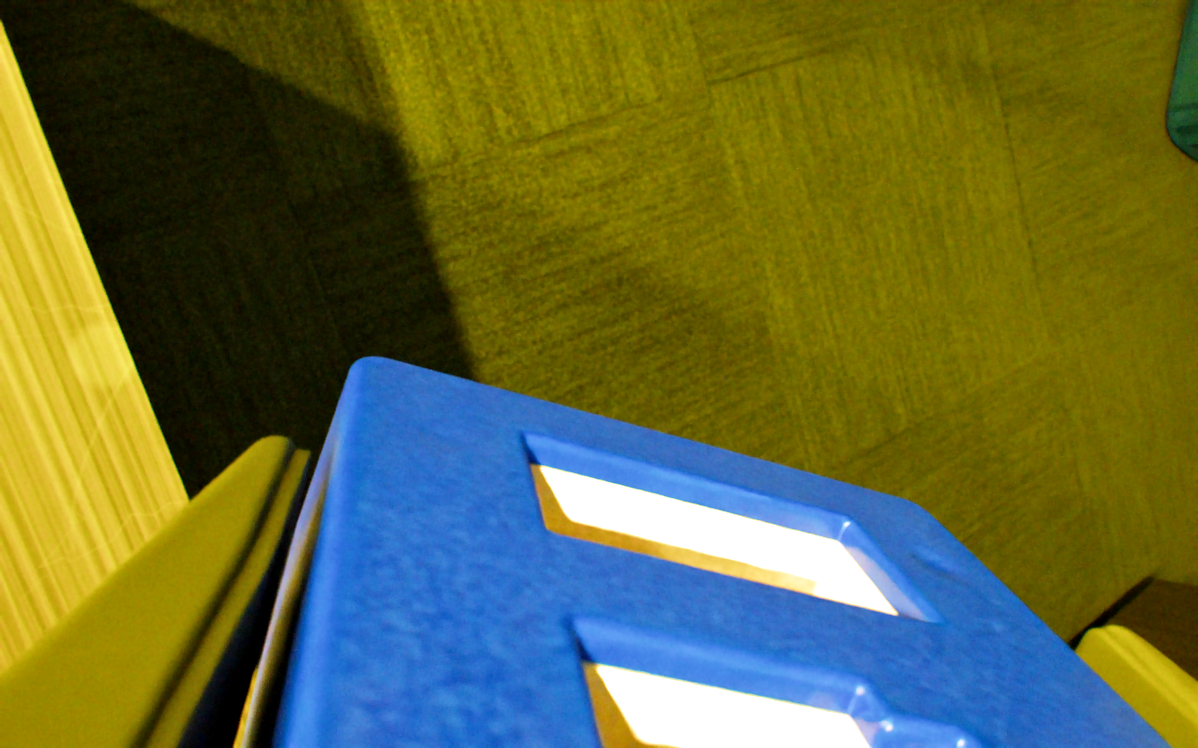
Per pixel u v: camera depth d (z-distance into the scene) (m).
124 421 0.198
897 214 1.339
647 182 1.131
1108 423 1.597
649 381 1.141
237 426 0.909
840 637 0.058
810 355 1.267
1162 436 1.678
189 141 0.881
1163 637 1.428
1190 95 1.630
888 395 1.341
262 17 0.910
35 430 0.190
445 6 1.000
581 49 1.082
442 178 1.003
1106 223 1.579
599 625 0.050
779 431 1.244
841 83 1.280
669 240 1.149
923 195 1.364
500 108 1.034
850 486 0.087
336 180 0.949
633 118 1.119
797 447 1.260
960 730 0.053
